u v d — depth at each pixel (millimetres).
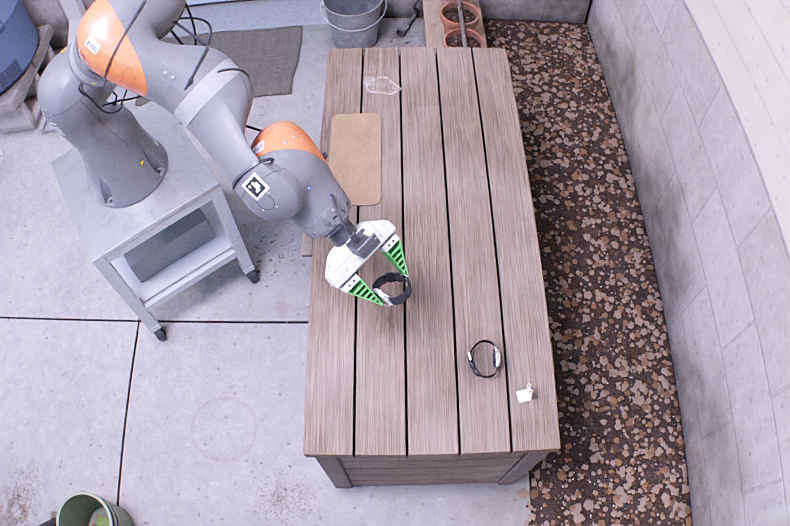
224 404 1821
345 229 1089
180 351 1902
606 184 2186
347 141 1585
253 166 961
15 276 2036
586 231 2090
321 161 1042
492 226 1495
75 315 1961
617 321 1934
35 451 1728
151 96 953
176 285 1782
